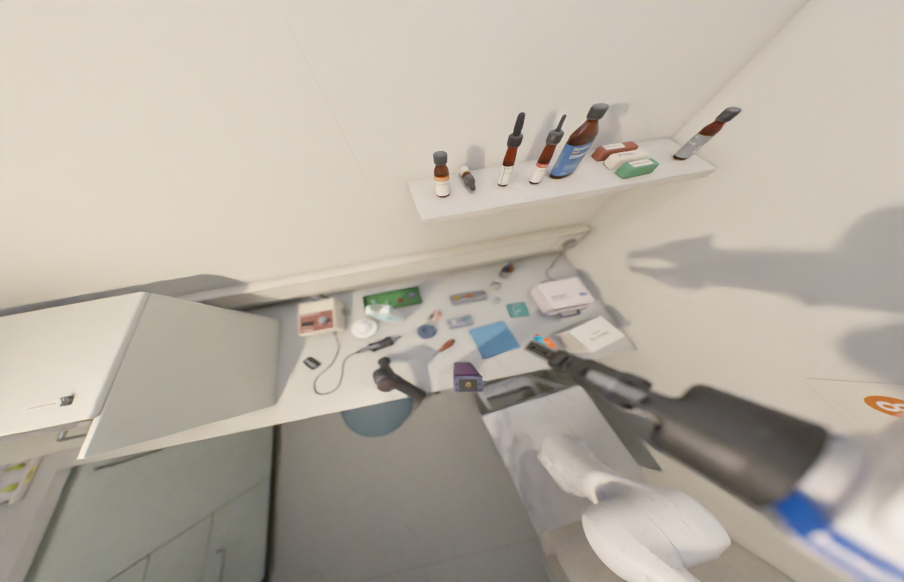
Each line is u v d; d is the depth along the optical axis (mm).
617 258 641
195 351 496
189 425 443
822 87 273
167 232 413
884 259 271
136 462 757
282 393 670
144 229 396
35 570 545
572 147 320
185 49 208
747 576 498
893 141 245
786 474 94
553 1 224
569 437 703
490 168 406
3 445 487
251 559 984
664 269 525
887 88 239
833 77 265
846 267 297
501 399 1183
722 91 350
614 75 301
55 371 369
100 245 412
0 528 551
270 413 645
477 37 238
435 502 1175
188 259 499
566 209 603
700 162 381
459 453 1273
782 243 343
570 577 569
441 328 743
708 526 351
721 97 353
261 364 652
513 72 275
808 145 295
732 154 362
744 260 389
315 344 740
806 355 356
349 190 401
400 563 1073
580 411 750
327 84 252
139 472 756
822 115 279
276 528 1160
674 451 126
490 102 304
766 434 103
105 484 683
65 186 302
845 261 296
